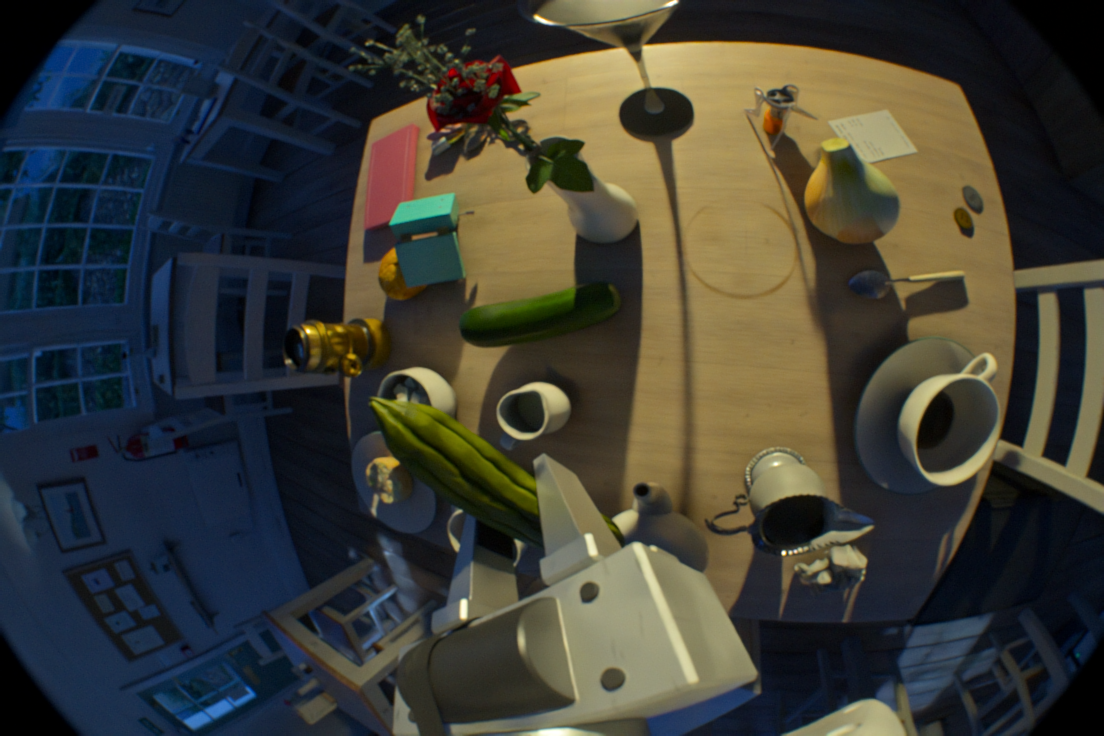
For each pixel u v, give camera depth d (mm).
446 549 1478
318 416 1726
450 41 1159
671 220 289
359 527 1732
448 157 367
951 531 203
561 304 295
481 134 343
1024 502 311
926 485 206
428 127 375
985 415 156
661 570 83
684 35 803
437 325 397
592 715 54
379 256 423
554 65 302
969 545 382
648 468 326
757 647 372
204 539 1534
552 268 337
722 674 56
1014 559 302
